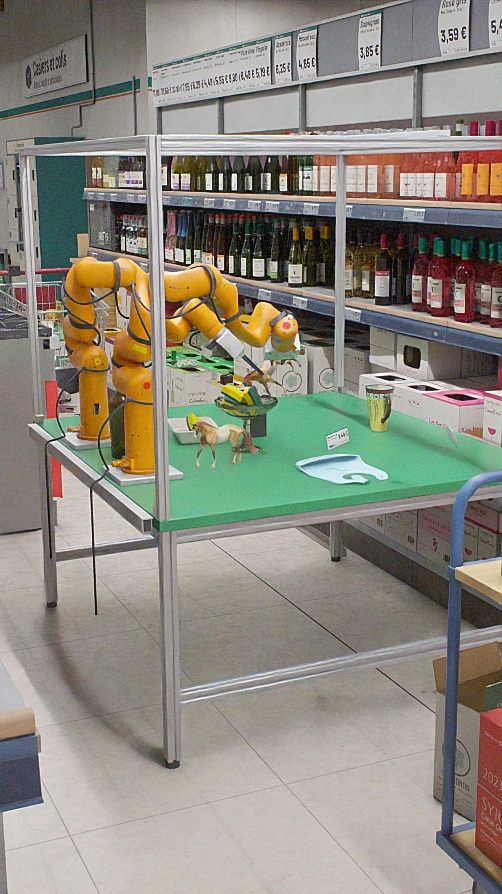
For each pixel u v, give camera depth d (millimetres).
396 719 3482
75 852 2817
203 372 6659
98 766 3222
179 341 3785
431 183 4588
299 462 3524
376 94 5894
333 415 4299
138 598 4485
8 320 5521
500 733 2351
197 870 2740
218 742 3351
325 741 3351
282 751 3296
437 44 5254
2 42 13854
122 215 8146
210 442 3526
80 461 3660
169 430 4073
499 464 3566
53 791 3094
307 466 3553
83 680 3767
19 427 5188
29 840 2869
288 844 2842
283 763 3229
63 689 3703
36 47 12391
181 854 2804
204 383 6675
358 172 4967
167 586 3077
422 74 5486
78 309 3752
